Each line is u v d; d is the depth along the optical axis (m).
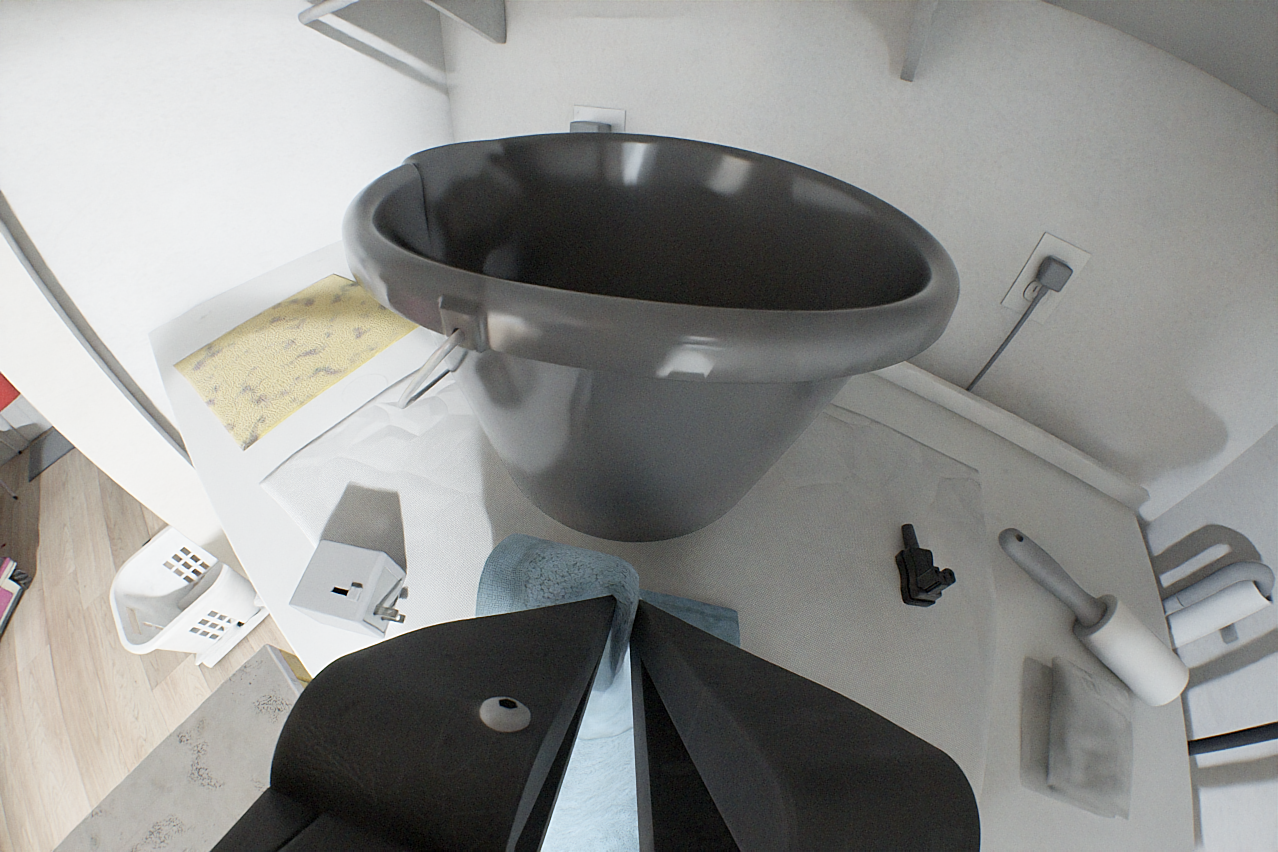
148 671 0.754
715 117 0.527
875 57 0.371
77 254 0.338
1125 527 0.334
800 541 0.320
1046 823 0.154
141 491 0.507
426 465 0.348
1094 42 0.225
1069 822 0.150
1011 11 0.258
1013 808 0.167
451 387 0.423
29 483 1.047
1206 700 0.221
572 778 0.112
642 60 0.523
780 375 0.106
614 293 0.415
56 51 0.201
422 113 0.731
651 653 0.070
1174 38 0.155
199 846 0.137
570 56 0.573
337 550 0.238
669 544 0.313
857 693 0.234
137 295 0.439
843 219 0.266
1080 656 0.236
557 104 0.646
